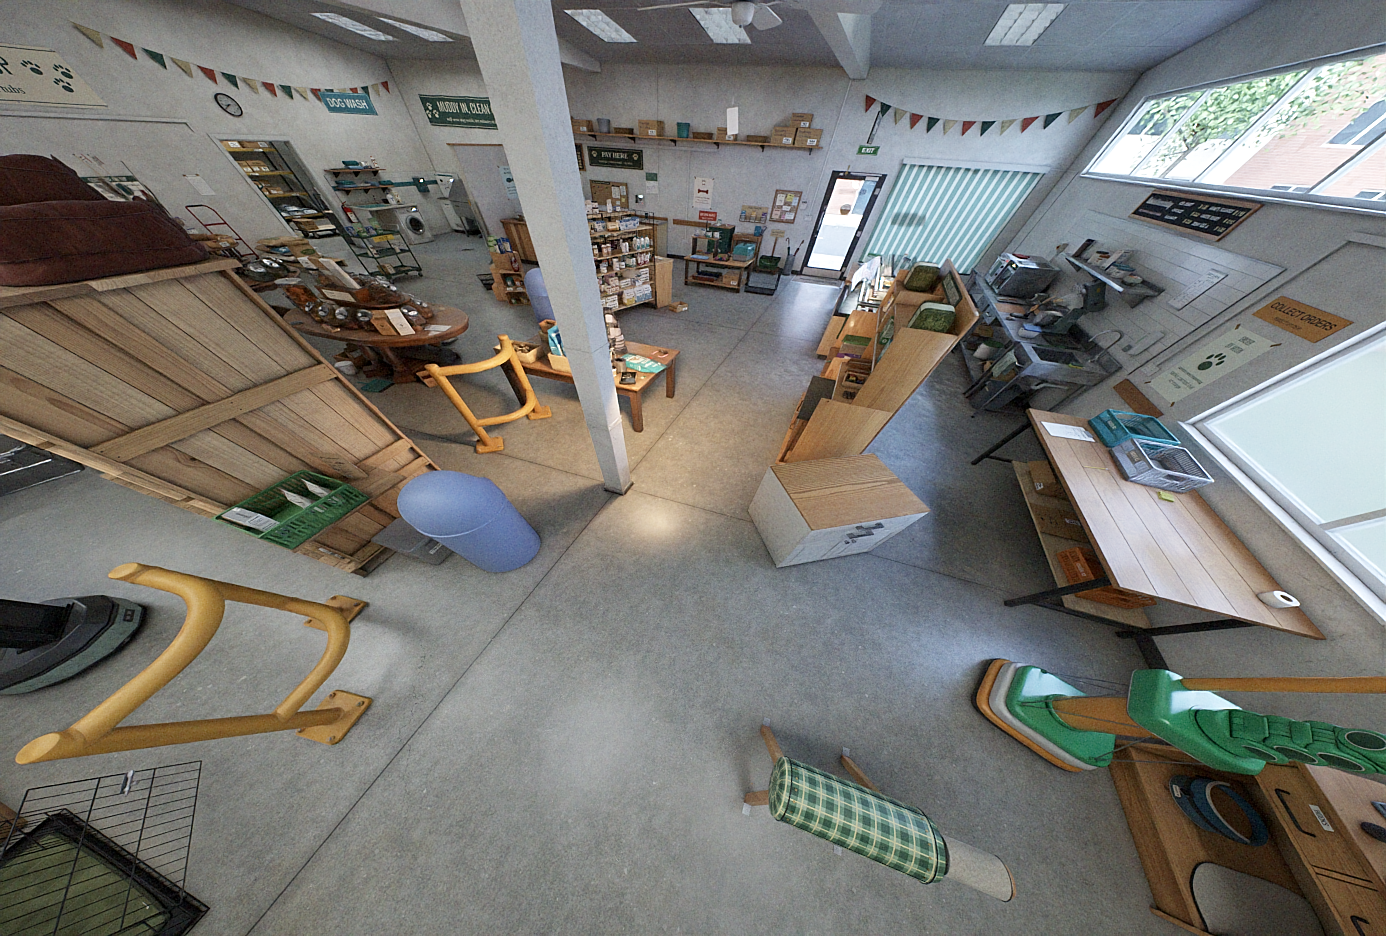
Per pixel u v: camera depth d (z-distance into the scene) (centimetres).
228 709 177.0
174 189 571.9
